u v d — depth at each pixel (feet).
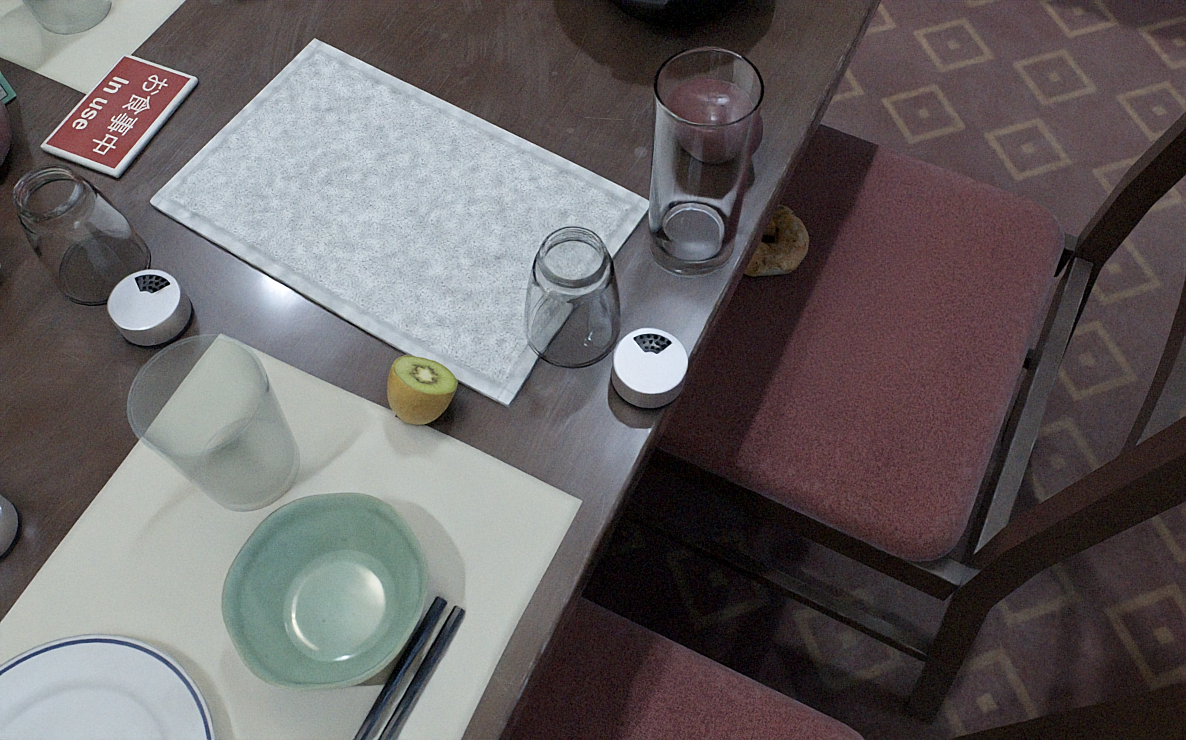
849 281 3.338
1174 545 4.427
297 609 1.886
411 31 2.667
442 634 1.865
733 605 4.313
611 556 4.423
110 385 2.156
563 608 1.917
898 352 3.205
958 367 3.183
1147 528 4.466
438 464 2.060
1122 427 4.707
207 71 2.602
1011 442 3.218
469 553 1.967
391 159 2.436
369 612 1.883
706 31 2.658
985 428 3.103
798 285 3.332
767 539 4.456
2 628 1.903
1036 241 3.433
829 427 3.083
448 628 1.871
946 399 3.128
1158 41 5.921
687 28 2.664
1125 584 4.344
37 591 1.937
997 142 5.555
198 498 2.028
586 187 2.390
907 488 2.989
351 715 1.821
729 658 4.205
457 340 2.187
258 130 2.485
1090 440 4.676
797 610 4.301
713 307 2.240
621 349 2.092
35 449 2.084
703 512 4.519
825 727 2.681
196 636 1.893
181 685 1.803
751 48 2.627
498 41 2.647
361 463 2.062
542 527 1.992
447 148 2.452
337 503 1.889
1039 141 5.557
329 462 2.064
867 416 3.098
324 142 2.464
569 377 2.156
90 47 2.647
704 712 2.683
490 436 2.090
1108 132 5.584
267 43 2.650
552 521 1.998
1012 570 2.724
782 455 3.055
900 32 5.974
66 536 1.991
